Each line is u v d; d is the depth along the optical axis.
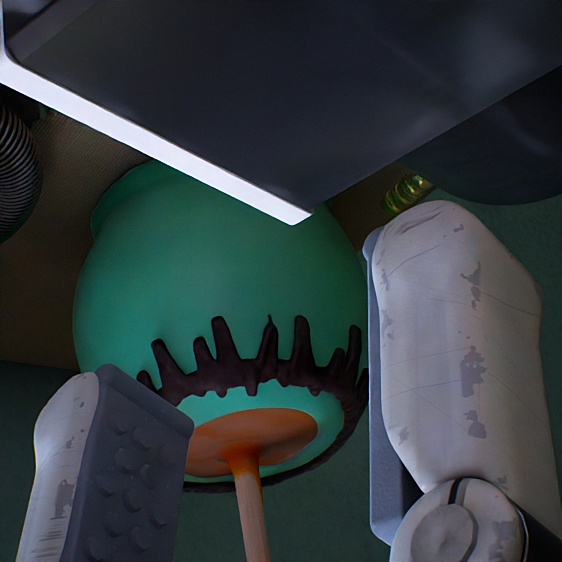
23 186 0.314
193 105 0.199
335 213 0.387
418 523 0.100
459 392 0.107
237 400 0.316
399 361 0.113
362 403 0.343
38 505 0.140
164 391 0.314
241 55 0.190
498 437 0.104
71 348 0.441
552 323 0.668
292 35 0.188
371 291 0.123
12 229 0.331
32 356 0.442
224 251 0.319
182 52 0.187
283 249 0.324
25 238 0.372
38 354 0.441
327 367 0.322
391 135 0.215
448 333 0.112
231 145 0.211
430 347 0.112
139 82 0.192
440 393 0.108
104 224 0.351
